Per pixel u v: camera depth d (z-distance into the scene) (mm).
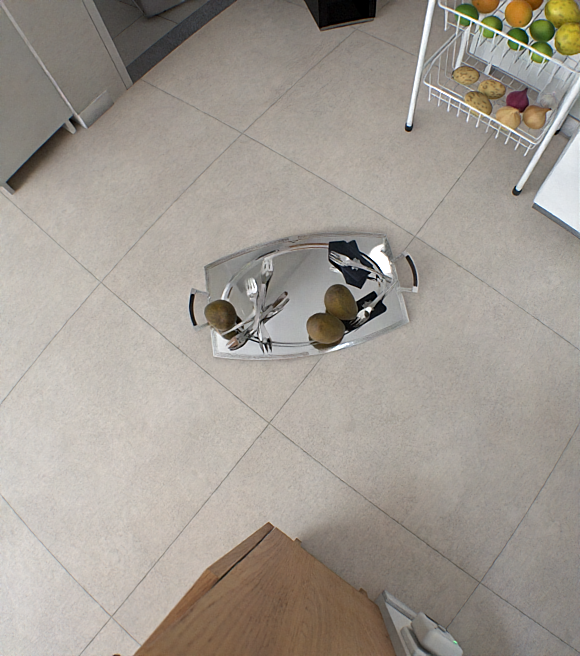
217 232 1243
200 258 1222
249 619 403
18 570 1001
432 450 1028
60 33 1115
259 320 1133
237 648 332
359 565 963
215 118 1373
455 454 1021
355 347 1117
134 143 1370
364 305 1132
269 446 1060
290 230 1227
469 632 895
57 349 1175
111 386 1132
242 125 1355
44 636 947
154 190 1305
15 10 967
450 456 1021
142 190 1309
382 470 1024
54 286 1235
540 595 904
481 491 990
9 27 1002
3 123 1171
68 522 1033
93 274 1235
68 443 1094
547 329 1092
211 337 1141
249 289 1171
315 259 1194
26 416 1124
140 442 1083
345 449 1045
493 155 1260
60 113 1317
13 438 1108
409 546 967
